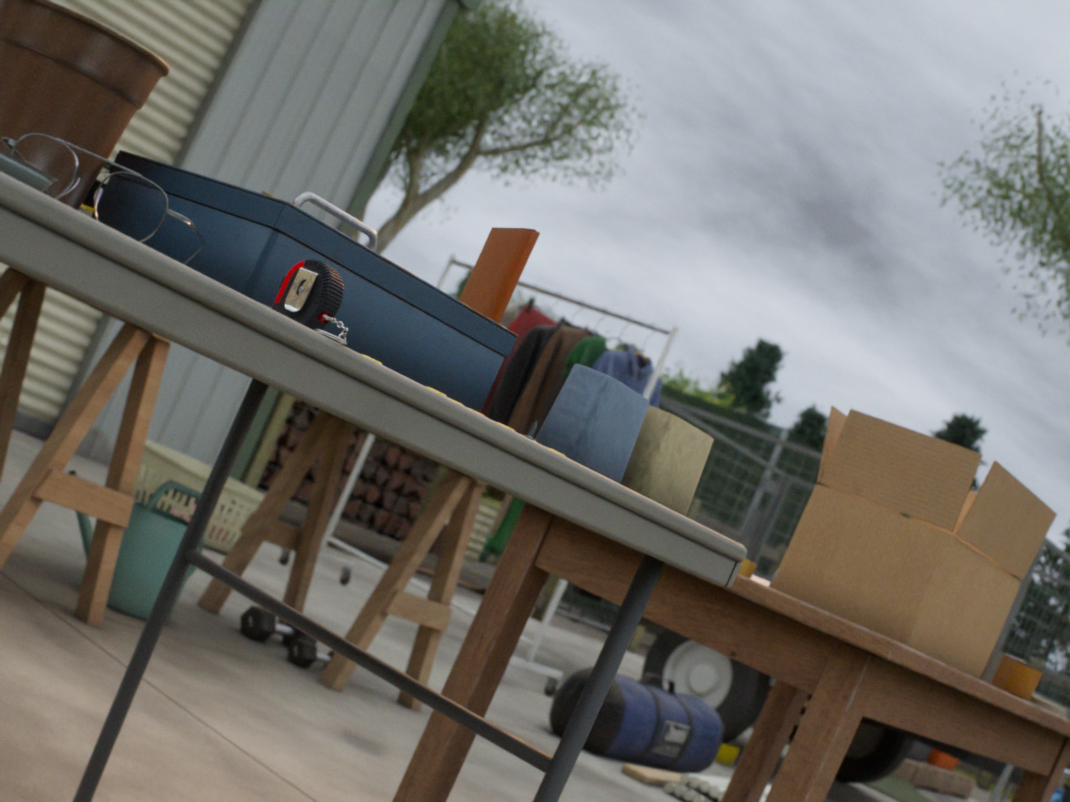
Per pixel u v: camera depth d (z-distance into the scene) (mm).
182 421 8018
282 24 7754
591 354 6476
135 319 938
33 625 3356
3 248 854
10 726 2503
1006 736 2485
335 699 4223
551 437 1417
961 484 2040
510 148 41052
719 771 6425
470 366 1373
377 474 9433
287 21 7766
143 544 4020
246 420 1912
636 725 5414
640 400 1461
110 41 1208
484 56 39230
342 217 1359
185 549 1900
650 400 6626
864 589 2073
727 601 2130
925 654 2010
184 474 6212
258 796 2831
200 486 6185
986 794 12462
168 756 2814
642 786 5091
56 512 5270
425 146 38966
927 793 9945
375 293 1266
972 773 13087
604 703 5329
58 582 4011
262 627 4562
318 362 1059
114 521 3611
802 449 7163
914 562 2044
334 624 5772
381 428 1120
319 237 1206
